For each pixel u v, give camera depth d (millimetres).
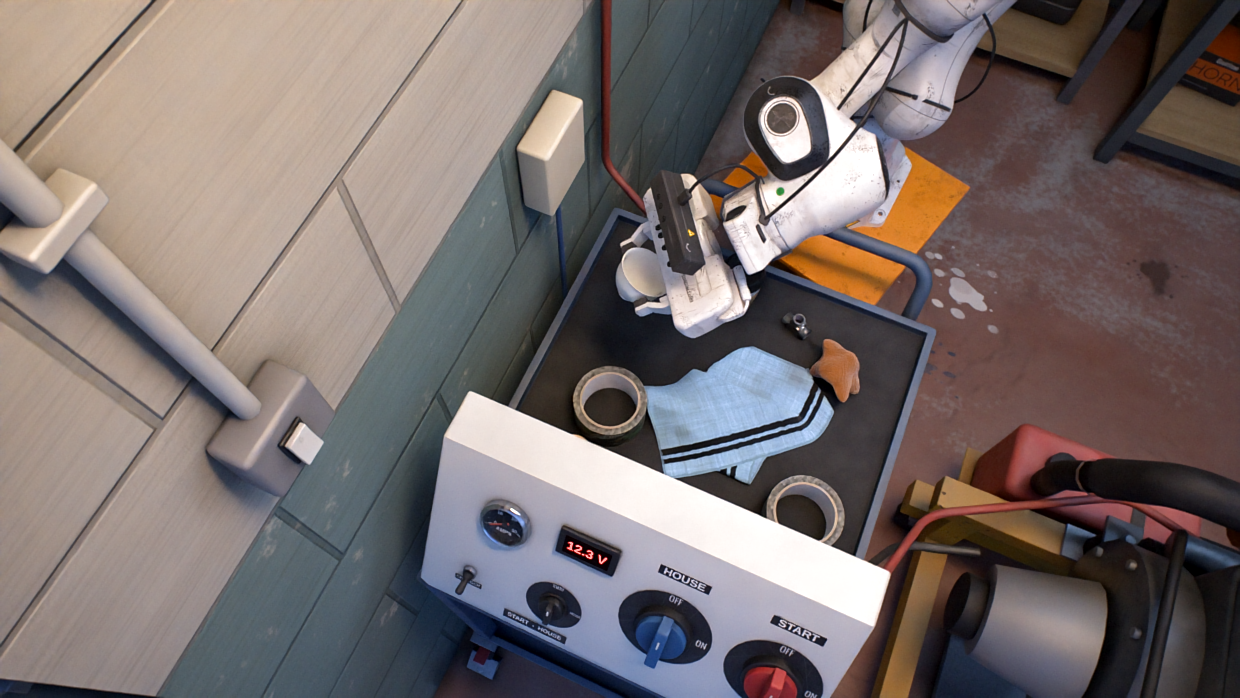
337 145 659
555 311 1488
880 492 1189
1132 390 2081
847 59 1004
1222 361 2118
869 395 1263
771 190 951
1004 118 2429
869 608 885
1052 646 1249
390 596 1227
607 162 1349
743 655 957
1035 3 2392
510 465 944
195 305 573
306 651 1003
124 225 488
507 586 1038
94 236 442
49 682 582
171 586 678
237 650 832
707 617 950
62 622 570
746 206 940
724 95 2303
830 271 1445
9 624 524
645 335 1299
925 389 2074
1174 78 2069
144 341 540
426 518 1245
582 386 1207
